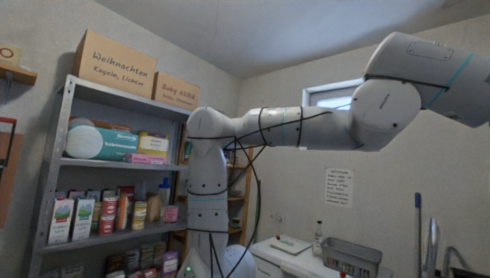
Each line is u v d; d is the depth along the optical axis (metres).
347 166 1.652
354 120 0.365
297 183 1.916
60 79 1.320
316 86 1.924
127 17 1.597
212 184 0.513
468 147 1.226
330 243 1.426
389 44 0.352
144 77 1.350
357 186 1.584
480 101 0.295
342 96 1.879
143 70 1.346
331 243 1.427
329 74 1.857
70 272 1.279
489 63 0.294
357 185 1.585
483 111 0.298
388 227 1.423
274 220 2.006
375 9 1.300
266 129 0.479
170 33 1.756
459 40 1.317
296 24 1.504
